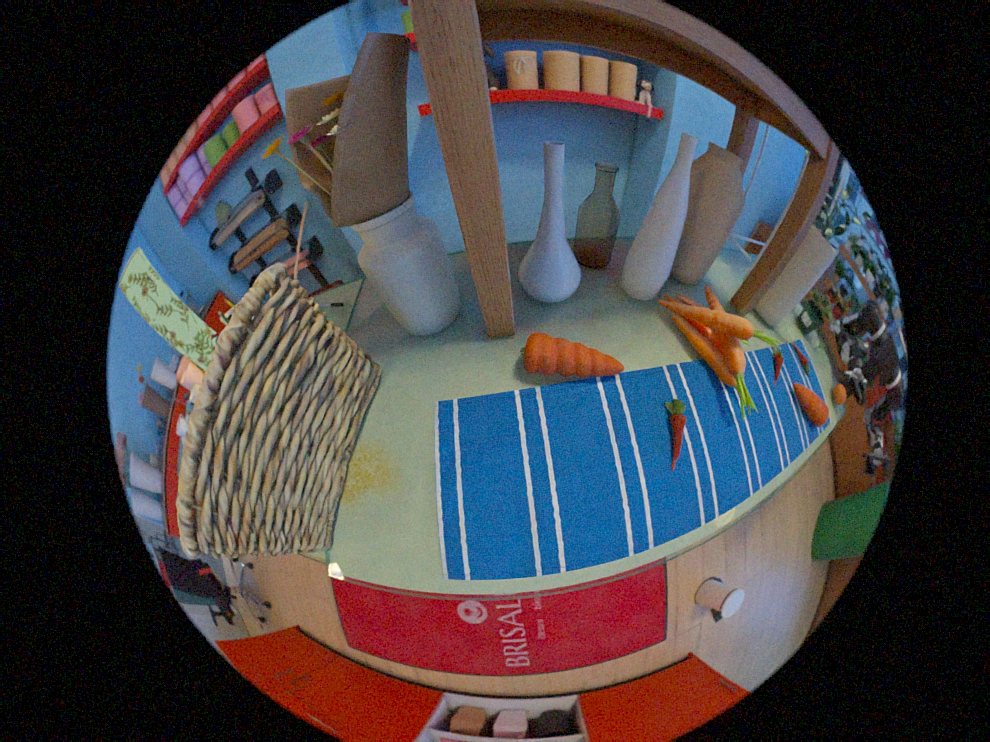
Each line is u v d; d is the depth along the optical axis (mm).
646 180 1096
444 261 327
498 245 234
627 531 245
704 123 529
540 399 337
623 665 529
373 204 204
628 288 396
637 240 322
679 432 280
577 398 333
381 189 192
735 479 243
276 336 171
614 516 256
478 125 120
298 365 209
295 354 202
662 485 264
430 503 292
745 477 239
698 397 311
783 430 252
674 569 792
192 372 376
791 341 328
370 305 474
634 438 299
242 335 133
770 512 756
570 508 269
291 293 181
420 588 234
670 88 426
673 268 408
